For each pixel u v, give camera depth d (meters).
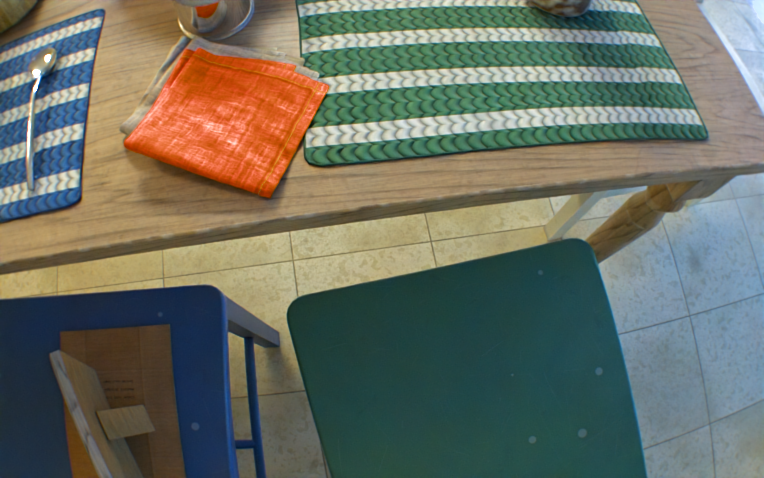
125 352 0.634
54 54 0.439
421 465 0.595
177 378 0.628
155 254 1.160
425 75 0.430
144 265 1.151
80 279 1.136
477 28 0.452
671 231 1.188
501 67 0.435
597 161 0.407
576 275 0.678
